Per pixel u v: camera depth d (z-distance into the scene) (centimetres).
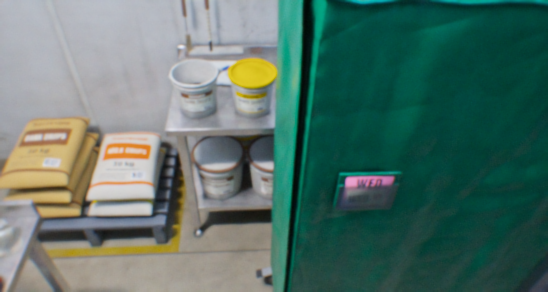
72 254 228.5
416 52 67.5
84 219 221.6
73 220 221.0
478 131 80.8
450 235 105.0
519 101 75.6
